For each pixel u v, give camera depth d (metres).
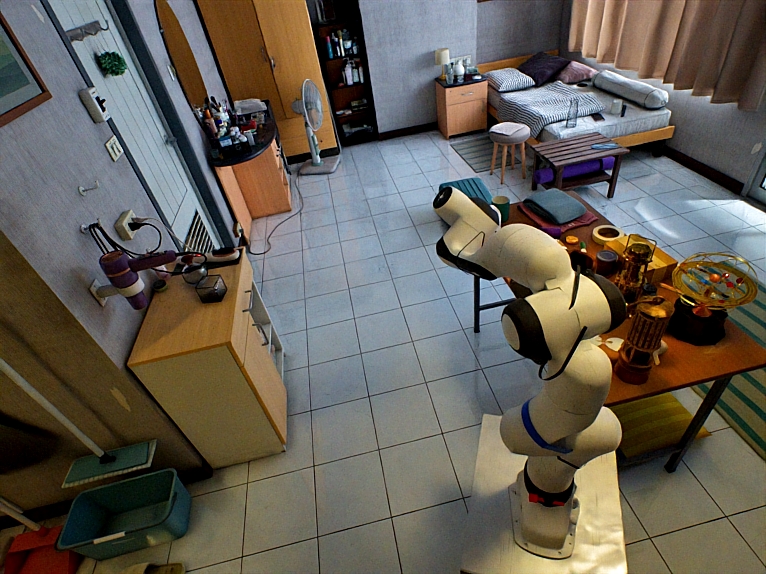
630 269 1.265
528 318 0.714
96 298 1.397
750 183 2.998
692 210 3.017
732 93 2.859
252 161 3.457
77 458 1.673
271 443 1.902
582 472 1.193
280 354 2.354
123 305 1.552
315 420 2.078
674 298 1.397
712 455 1.709
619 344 1.278
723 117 3.081
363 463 1.875
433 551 1.574
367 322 2.563
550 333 0.713
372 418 2.044
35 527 1.672
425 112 4.751
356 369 2.292
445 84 4.290
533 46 4.849
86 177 1.503
